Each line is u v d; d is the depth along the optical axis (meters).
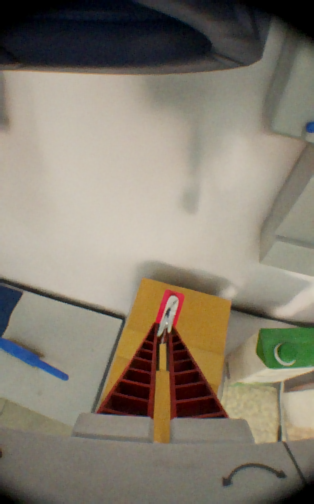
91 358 0.781
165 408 0.349
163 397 0.357
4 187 0.430
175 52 0.076
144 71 0.091
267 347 0.327
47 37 0.067
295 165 0.246
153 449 0.063
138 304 0.435
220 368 0.378
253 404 0.451
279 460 0.057
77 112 0.266
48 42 0.068
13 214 0.505
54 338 0.813
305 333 0.339
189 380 0.117
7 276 0.930
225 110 0.222
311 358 0.318
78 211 0.430
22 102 0.270
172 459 0.060
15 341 0.795
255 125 0.225
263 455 0.059
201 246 0.414
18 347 0.736
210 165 0.279
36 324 0.837
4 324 0.825
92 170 0.338
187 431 0.077
